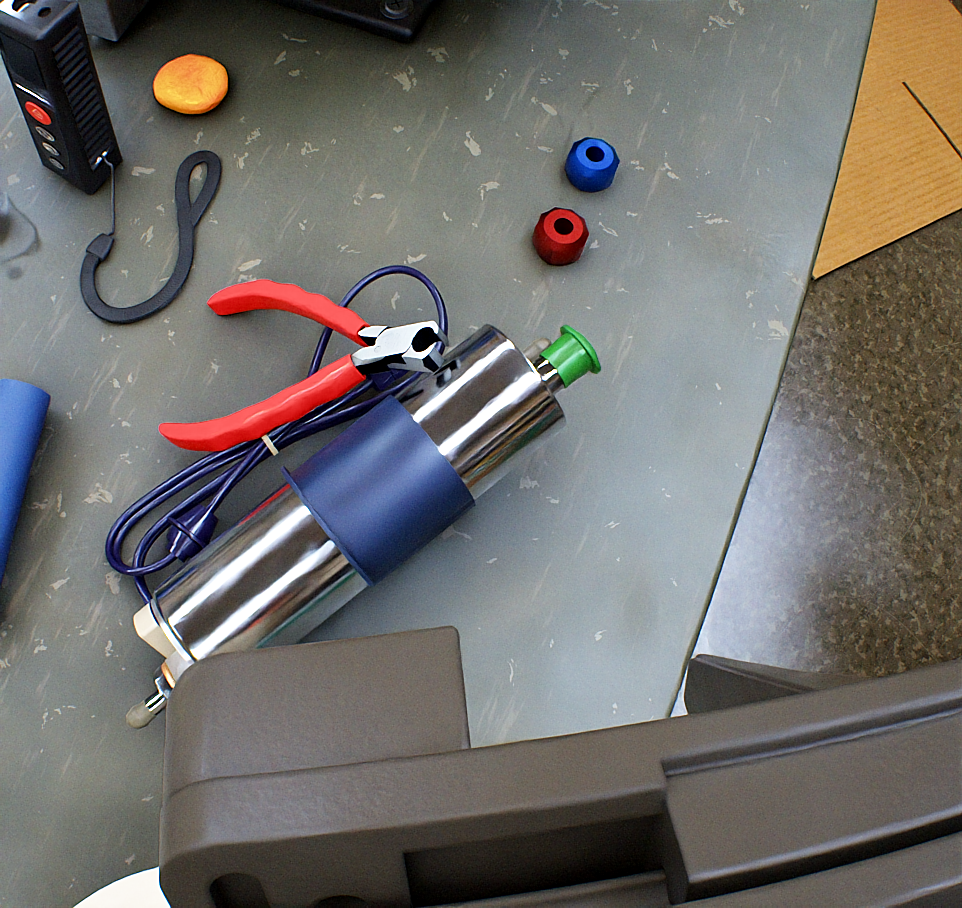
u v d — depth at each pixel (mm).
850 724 67
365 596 458
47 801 418
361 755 68
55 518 458
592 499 480
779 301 521
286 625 406
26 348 482
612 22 572
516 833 65
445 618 458
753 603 1353
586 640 459
